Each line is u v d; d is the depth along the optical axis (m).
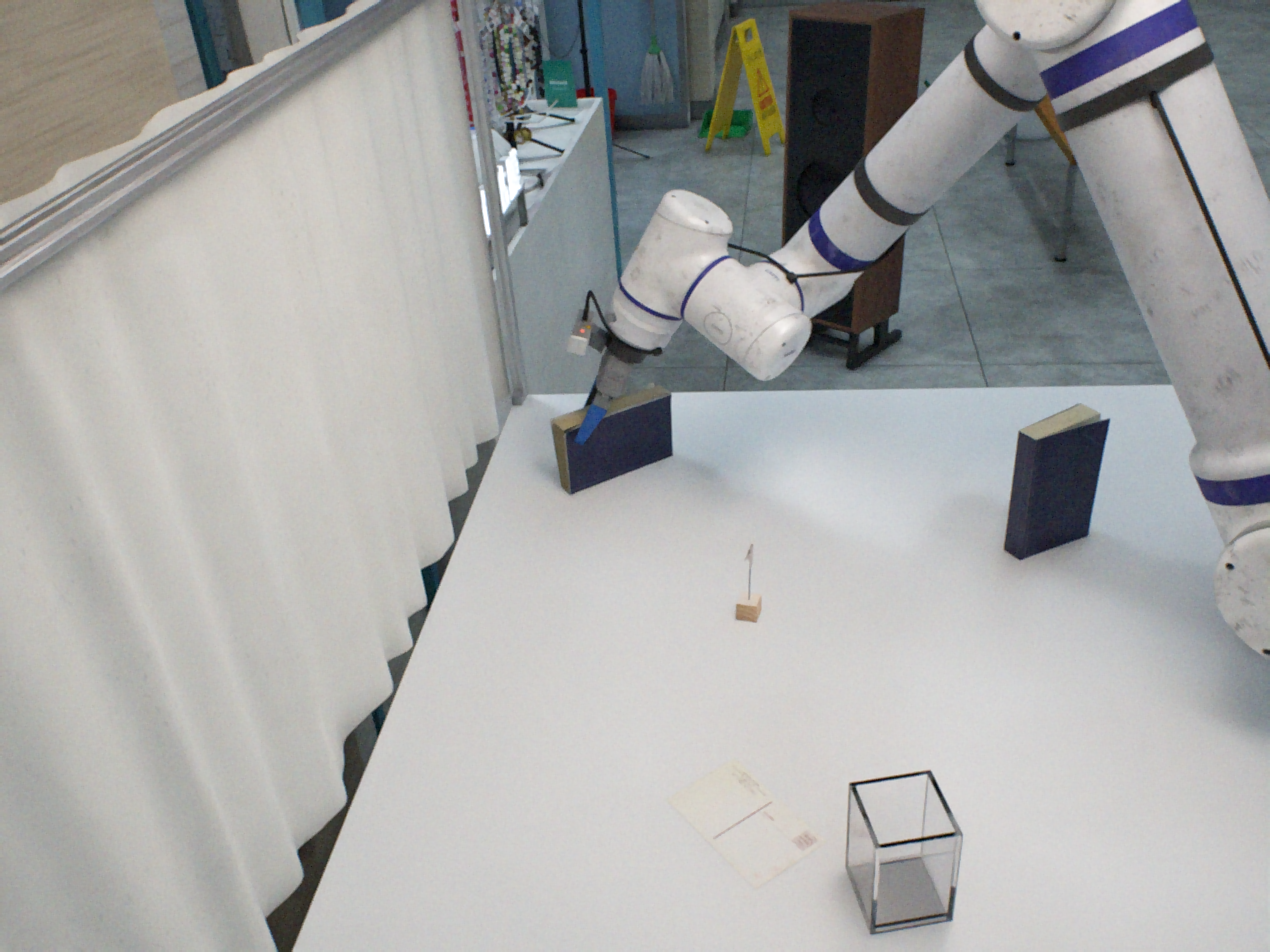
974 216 4.731
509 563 1.510
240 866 0.948
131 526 0.821
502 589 1.462
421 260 1.472
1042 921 0.997
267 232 1.019
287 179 1.058
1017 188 4.995
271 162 1.039
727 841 1.093
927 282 4.173
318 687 1.148
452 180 1.590
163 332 0.851
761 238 4.677
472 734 1.241
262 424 1.043
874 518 1.542
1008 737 1.185
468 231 1.743
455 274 1.643
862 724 1.215
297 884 1.081
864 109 3.198
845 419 1.779
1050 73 1.005
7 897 0.686
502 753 1.214
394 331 1.353
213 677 0.926
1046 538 1.442
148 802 0.847
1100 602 1.360
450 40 1.611
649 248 1.438
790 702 1.250
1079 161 1.035
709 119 6.200
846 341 3.597
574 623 1.393
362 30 1.171
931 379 3.525
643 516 1.584
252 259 0.996
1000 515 1.528
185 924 0.874
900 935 0.994
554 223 2.786
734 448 1.726
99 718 0.773
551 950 1.005
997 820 1.094
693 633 1.362
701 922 1.019
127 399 0.803
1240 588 1.067
